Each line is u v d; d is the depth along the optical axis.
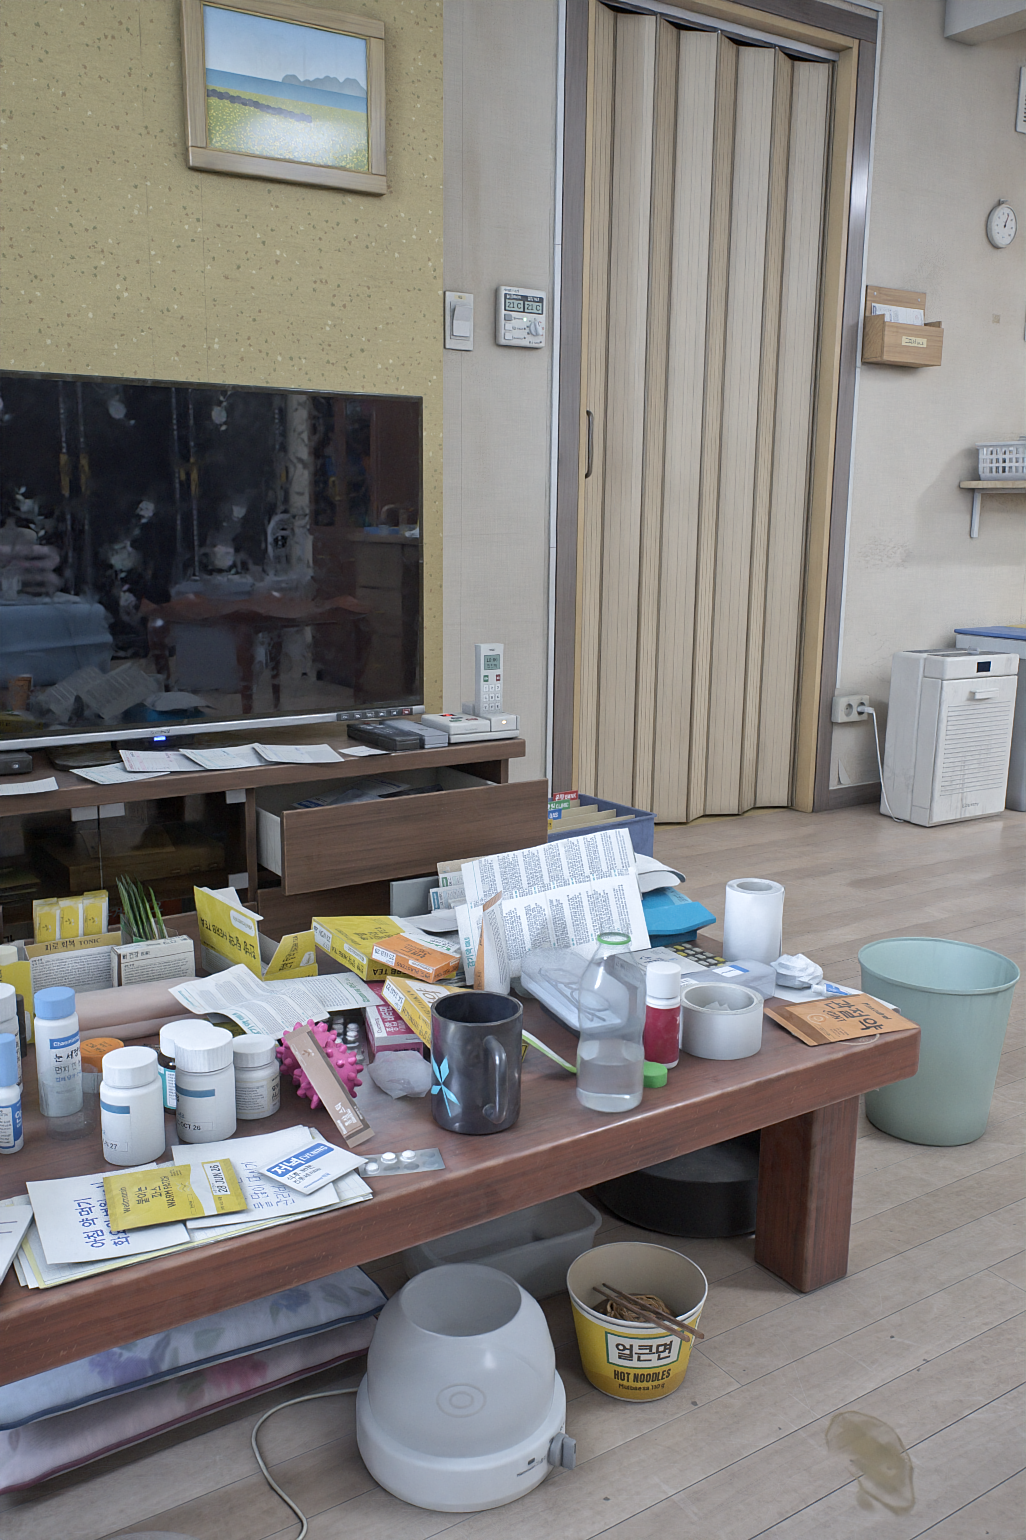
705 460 3.413
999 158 3.732
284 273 2.487
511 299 2.913
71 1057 1.154
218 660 2.279
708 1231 1.553
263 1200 1.015
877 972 1.787
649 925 1.589
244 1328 1.246
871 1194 1.675
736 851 3.343
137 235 2.327
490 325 2.921
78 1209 0.993
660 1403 1.279
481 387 2.936
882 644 3.824
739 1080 1.249
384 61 2.499
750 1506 1.149
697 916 1.627
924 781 3.600
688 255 3.289
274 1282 0.990
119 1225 0.967
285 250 2.480
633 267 3.196
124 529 2.149
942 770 3.576
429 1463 1.130
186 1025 1.182
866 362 3.580
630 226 3.175
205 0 2.299
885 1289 1.471
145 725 2.228
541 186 2.929
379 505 2.397
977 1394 1.298
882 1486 1.174
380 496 2.395
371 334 2.607
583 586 3.268
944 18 3.517
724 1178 1.701
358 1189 1.034
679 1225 1.555
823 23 3.281
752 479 3.513
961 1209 1.641
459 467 2.941
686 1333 1.268
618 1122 1.163
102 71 2.247
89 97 2.243
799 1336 1.386
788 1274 1.475
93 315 2.310
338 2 2.452
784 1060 1.295
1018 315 3.897
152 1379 1.194
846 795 3.844
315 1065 1.145
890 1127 1.828
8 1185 1.042
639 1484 1.173
